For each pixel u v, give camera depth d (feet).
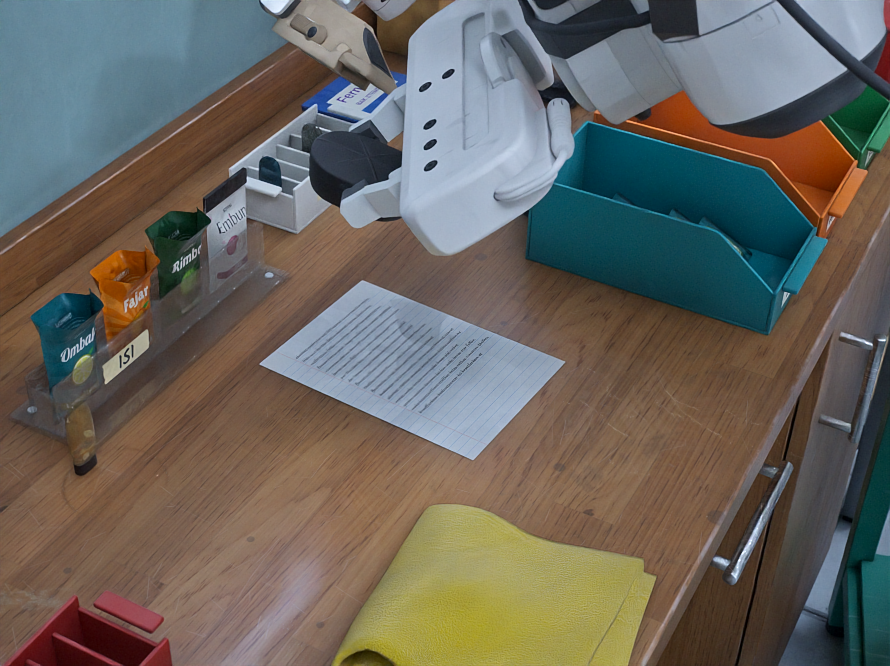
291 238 3.698
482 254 3.666
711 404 3.206
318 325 3.395
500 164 2.233
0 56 3.187
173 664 2.566
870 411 6.334
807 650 6.104
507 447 3.068
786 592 5.067
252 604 2.687
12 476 2.948
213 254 3.399
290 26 2.991
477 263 3.632
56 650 2.491
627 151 3.731
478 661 2.530
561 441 3.089
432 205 2.260
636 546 2.841
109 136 3.631
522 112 2.298
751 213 3.651
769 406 3.206
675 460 3.050
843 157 3.878
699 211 3.723
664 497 2.957
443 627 2.552
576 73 2.322
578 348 3.358
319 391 3.200
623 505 2.934
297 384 3.218
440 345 3.346
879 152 3.928
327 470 2.992
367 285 3.534
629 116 2.424
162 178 3.808
